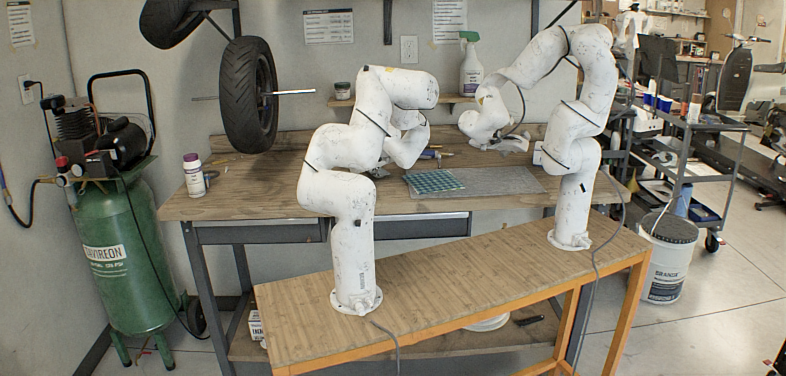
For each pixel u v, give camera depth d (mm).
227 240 1464
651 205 2778
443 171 1606
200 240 1462
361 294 1000
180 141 1918
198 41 1756
